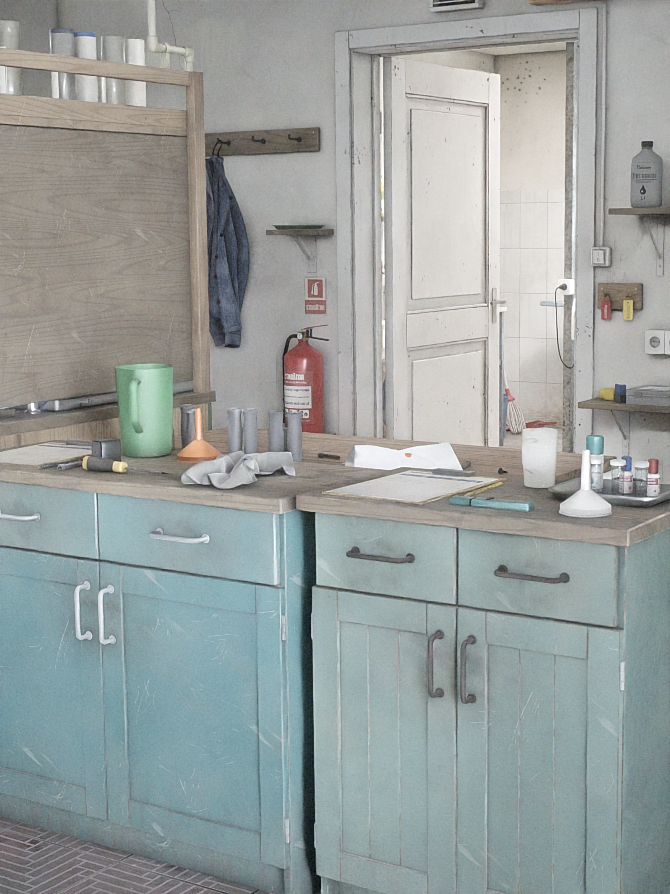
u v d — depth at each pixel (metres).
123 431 3.478
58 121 3.844
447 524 2.732
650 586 2.693
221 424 6.586
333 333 6.207
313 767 3.112
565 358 8.666
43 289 3.840
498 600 2.716
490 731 2.767
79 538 3.251
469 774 2.795
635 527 2.567
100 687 3.272
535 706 2.709
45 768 3.407
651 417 5.494
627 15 5.357
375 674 2.892
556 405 10.326
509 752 2.751
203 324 4.340
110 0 6.632
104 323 4.037
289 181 6.233
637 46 5.351
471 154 6.763
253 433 3.693
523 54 10.139
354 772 2.948
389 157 6.204
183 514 3.083
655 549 2.700
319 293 6.219
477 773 2.785
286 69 6.173
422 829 2.876
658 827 2.808
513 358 10.461
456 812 2.826
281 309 6.335
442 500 2.833
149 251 4.169
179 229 4.269
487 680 2.756
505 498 2.846
